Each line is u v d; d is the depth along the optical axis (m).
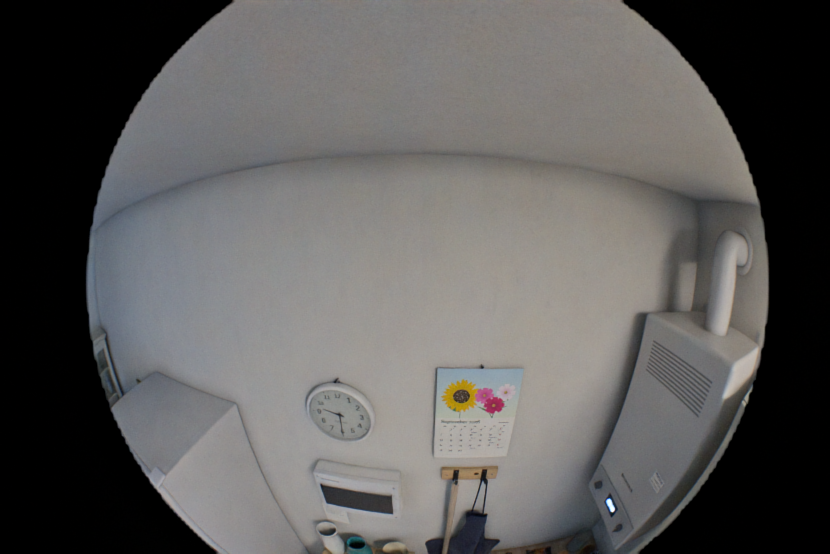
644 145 0.398
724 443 0.207
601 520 0.957
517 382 0.819
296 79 0.272
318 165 0.748
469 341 0.818
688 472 0.352
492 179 0.738
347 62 0.251
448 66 0.270
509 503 0.943
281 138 0.512
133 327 0.906
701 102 0.145
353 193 0.760
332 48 0.216
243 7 0.090
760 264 0.326
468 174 0.738
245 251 0.801
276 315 0.832
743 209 0.409
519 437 0.874
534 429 0.866
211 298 0.837
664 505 0.379
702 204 0.668
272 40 0.171
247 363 0.872
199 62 0.147
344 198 0.763
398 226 0.771
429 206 0.758
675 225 0.721
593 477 0.830
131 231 0.813
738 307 0.477
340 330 0.830
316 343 0.841
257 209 0.777
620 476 0.658
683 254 0.736
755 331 0.343
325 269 0.800
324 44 0.205
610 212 0.733
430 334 0.819
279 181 0.760
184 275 0.829
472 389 0.828
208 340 0.869
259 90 0.277
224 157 0.567
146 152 0.316
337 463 0.920
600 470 0.791
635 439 0.651
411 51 0.237
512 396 0.828
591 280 0.772
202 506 0.488
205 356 0.883
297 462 0.946
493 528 0.984
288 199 0.768
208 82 0.203
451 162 0.735
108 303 0.911
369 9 0.155
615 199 0.725
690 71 0.097
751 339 0.366
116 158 0.212
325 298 0.815
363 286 0.803
